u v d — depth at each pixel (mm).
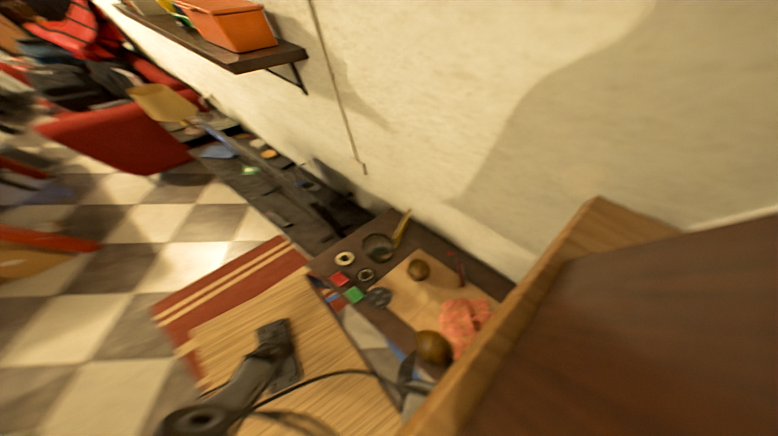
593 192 287
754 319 64
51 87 1491
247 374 343
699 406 59
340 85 450
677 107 182
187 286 1317
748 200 199
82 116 1260
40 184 1731
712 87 163
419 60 295
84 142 1302
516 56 224
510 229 474
